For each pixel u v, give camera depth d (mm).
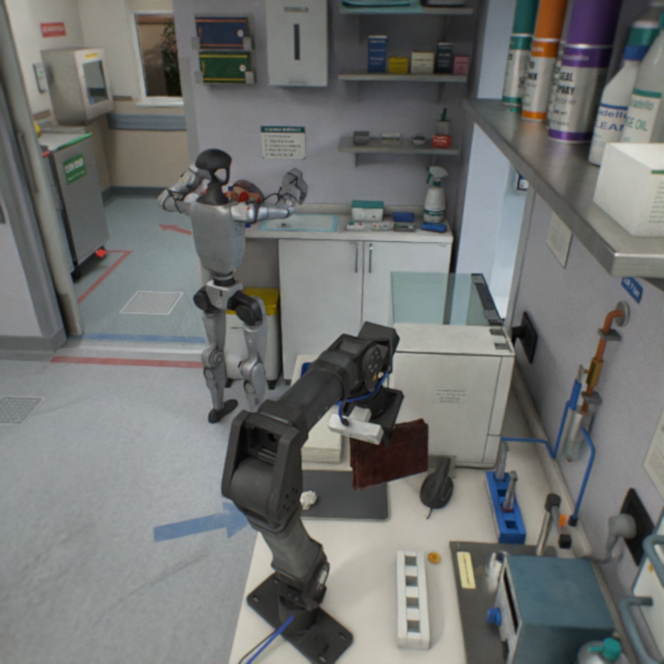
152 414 2899
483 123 1063
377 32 2475
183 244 4972
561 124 860
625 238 512
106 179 6077
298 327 2881
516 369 1549
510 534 1092
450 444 1249
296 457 702
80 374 3209
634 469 894
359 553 1083
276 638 936
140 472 2538
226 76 2529
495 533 1127
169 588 2033
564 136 863
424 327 1217
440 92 2492
